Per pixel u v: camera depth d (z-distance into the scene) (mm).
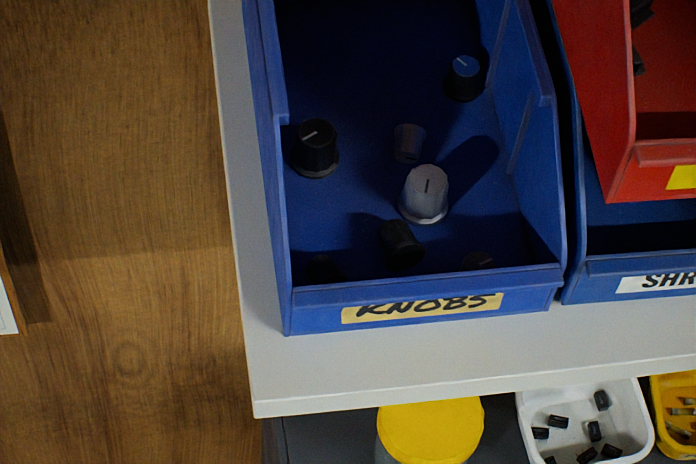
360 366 505
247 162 549
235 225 533
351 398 503
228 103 564
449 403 820
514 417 895
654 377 882
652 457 888
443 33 591
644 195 463
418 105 569
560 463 879
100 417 989
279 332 510
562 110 508
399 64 580
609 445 882
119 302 844
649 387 902
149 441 1041
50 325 856
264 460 1043
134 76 653
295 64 575
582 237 493
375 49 583
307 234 531
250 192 542
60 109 666
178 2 612
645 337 522
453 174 552
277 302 517
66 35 618
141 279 823
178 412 1001
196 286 841
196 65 654
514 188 551
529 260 534
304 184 543
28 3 594
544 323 522
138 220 765
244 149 552
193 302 858
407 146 545
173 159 719
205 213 770
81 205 743
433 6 599
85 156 704
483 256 515
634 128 432
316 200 540
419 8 598
